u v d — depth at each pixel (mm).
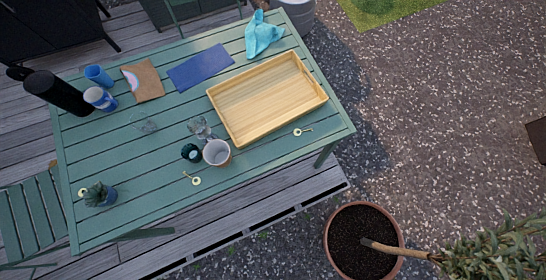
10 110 1825
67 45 1801
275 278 1476
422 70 2007
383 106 1887
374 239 1231
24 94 1872
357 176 1697
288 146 987
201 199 911
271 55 1141
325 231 1222
